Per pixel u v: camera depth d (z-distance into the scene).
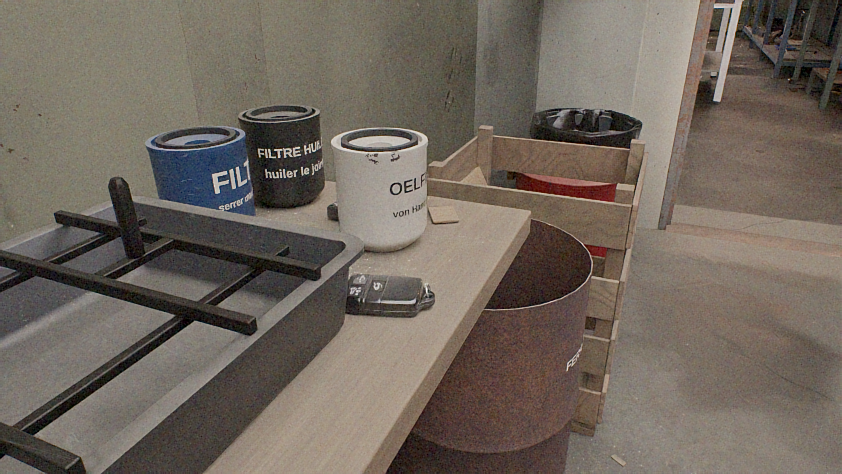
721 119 3.721
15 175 0.637
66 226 0.378
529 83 2.034
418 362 0.335
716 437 1.182
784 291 1.719
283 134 0.514
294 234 0.363
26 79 0.631
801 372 1.372
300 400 0.306
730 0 3.833
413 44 1.555
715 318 1.588
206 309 0.264
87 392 0.229
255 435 0.283
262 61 0.991
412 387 0.314
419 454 0.880
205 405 0.245
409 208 0.446
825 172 2.728
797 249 1.971
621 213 0.960
